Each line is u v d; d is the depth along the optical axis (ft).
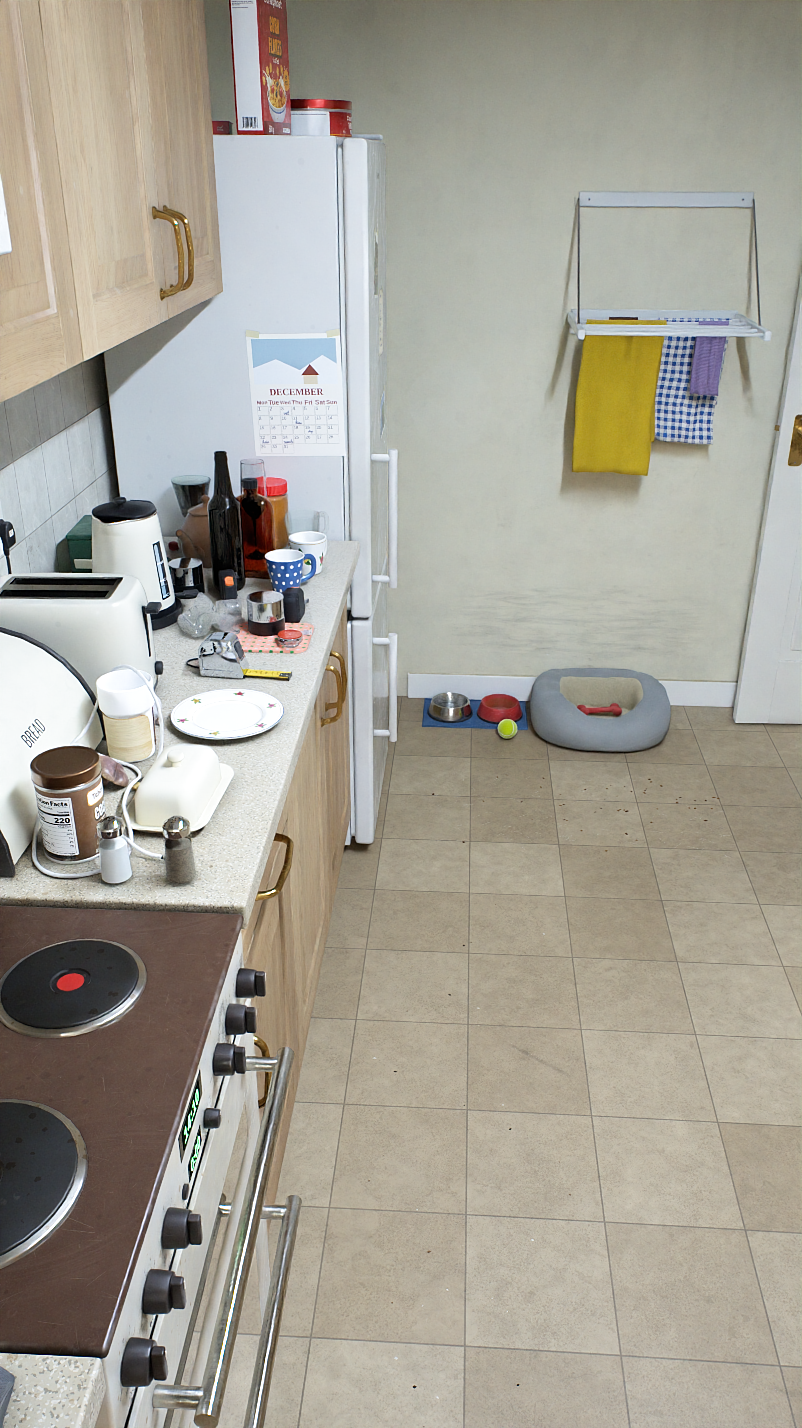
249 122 7.704
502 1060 7.827
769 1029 8.132
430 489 12.064
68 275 4.919
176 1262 3.495
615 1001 8.387
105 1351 2.806
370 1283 6.275
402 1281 6.287
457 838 10.397
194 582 7.496
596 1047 7.949
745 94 10.290
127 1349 2.993
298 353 8.178
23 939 4.258
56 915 4.394
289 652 6.704
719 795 11.142
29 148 4.523
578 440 11.176
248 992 4.350
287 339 8.138
